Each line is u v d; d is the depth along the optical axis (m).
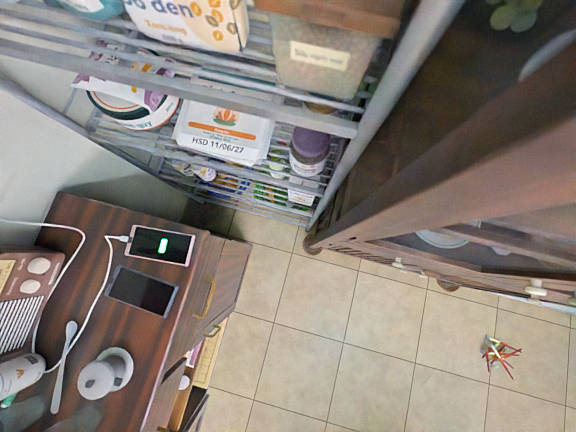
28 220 0.577
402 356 1.291
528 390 1.258
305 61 0.237
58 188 0.627
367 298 1.344
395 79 0.190
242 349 1.301
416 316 1.326
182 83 0.293
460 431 1.227
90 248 0.585
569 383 1.263
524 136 0.097
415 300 1.340
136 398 0.527
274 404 1.254
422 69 0.282
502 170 0.120
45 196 0.601
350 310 1.333
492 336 1.305
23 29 0.307
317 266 1.376
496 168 0.119
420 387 1.264
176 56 0.781
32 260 0.504
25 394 0.529
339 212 0.612
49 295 0.563
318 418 1.241
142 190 0.945
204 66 0.611
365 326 1.318
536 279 0.434
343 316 1.328
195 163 0.607
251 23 0.309
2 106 0.480
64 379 0.534
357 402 1.253
